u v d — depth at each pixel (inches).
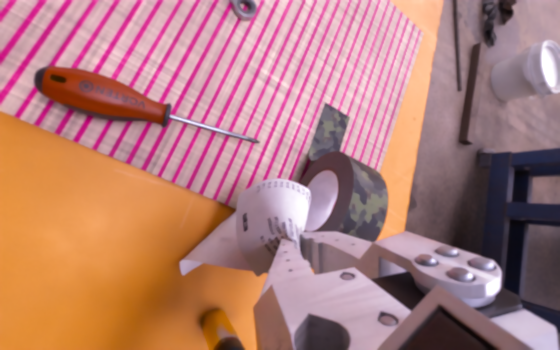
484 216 66.53
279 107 10.03
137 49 8.13
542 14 84.24
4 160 6.80
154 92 8.27
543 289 76.64
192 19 8.85
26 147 6.99
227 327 7.60
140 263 7.95
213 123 8.98
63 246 7.21
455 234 61.57
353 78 11.58
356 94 11.61
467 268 2.99
